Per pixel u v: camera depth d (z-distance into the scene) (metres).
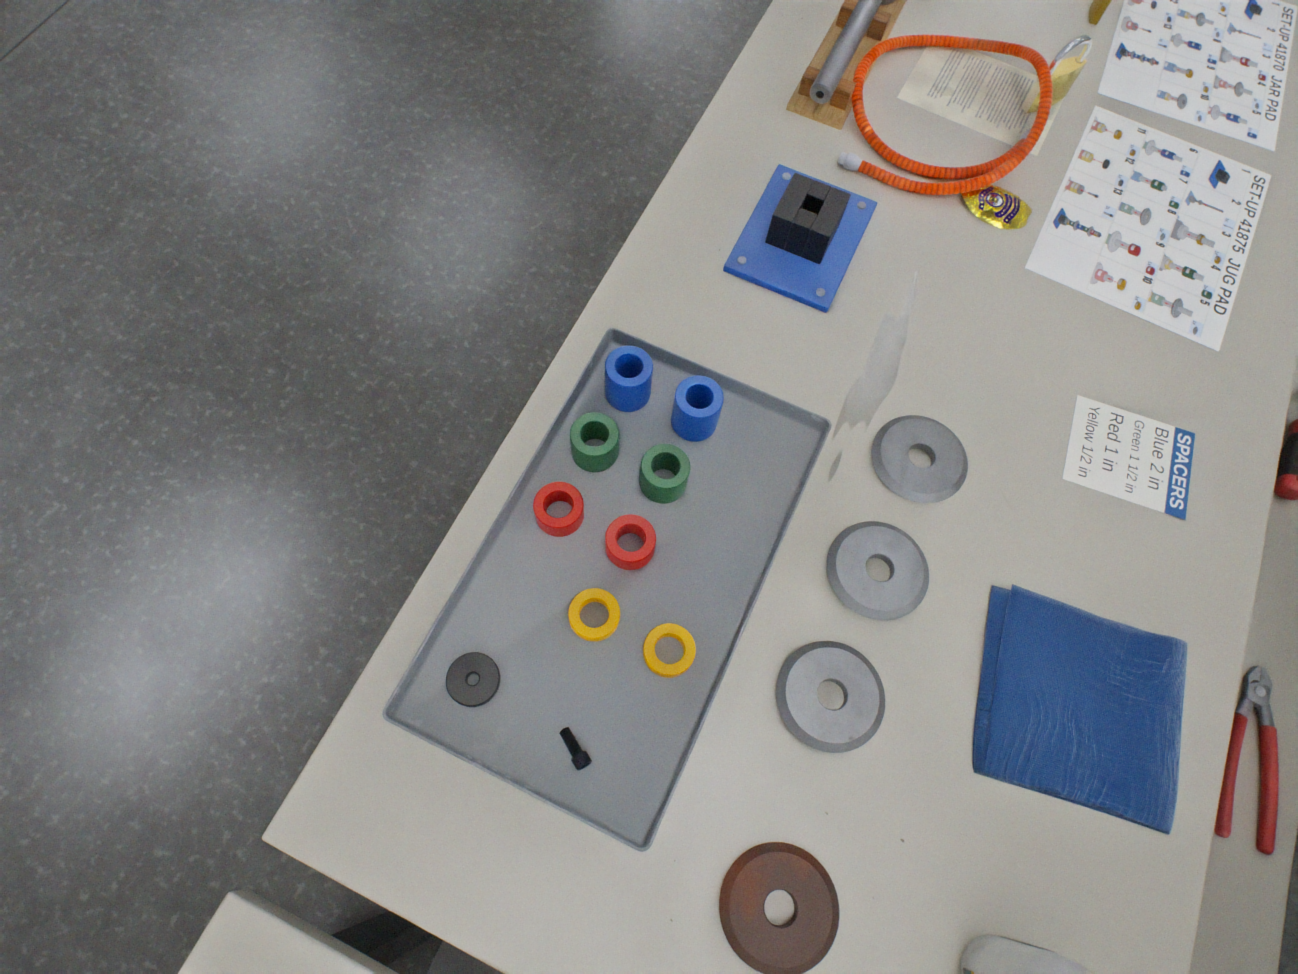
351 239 1.965
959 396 0.828
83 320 1.844
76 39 2.176
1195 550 0.774
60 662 1.551
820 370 0.833
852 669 0.702
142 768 1.485
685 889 0.641
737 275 0.870
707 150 0.941
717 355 0.834
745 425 0.801
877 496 0.781
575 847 0.649
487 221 2.004
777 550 0.729
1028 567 0.760
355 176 2.040
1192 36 1.053
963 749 0.693
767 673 0.710
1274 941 0.736
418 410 1.794
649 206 0.906
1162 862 0.665
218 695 1.541
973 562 0.759
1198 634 0.742
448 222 1.997
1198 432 0.824
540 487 0.766
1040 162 0.957
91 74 2.131
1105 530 0.778
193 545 1.652
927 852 0.660
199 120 2.087
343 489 1.714
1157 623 0.744
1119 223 0.926
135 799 1.464
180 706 1.530
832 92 0.925
